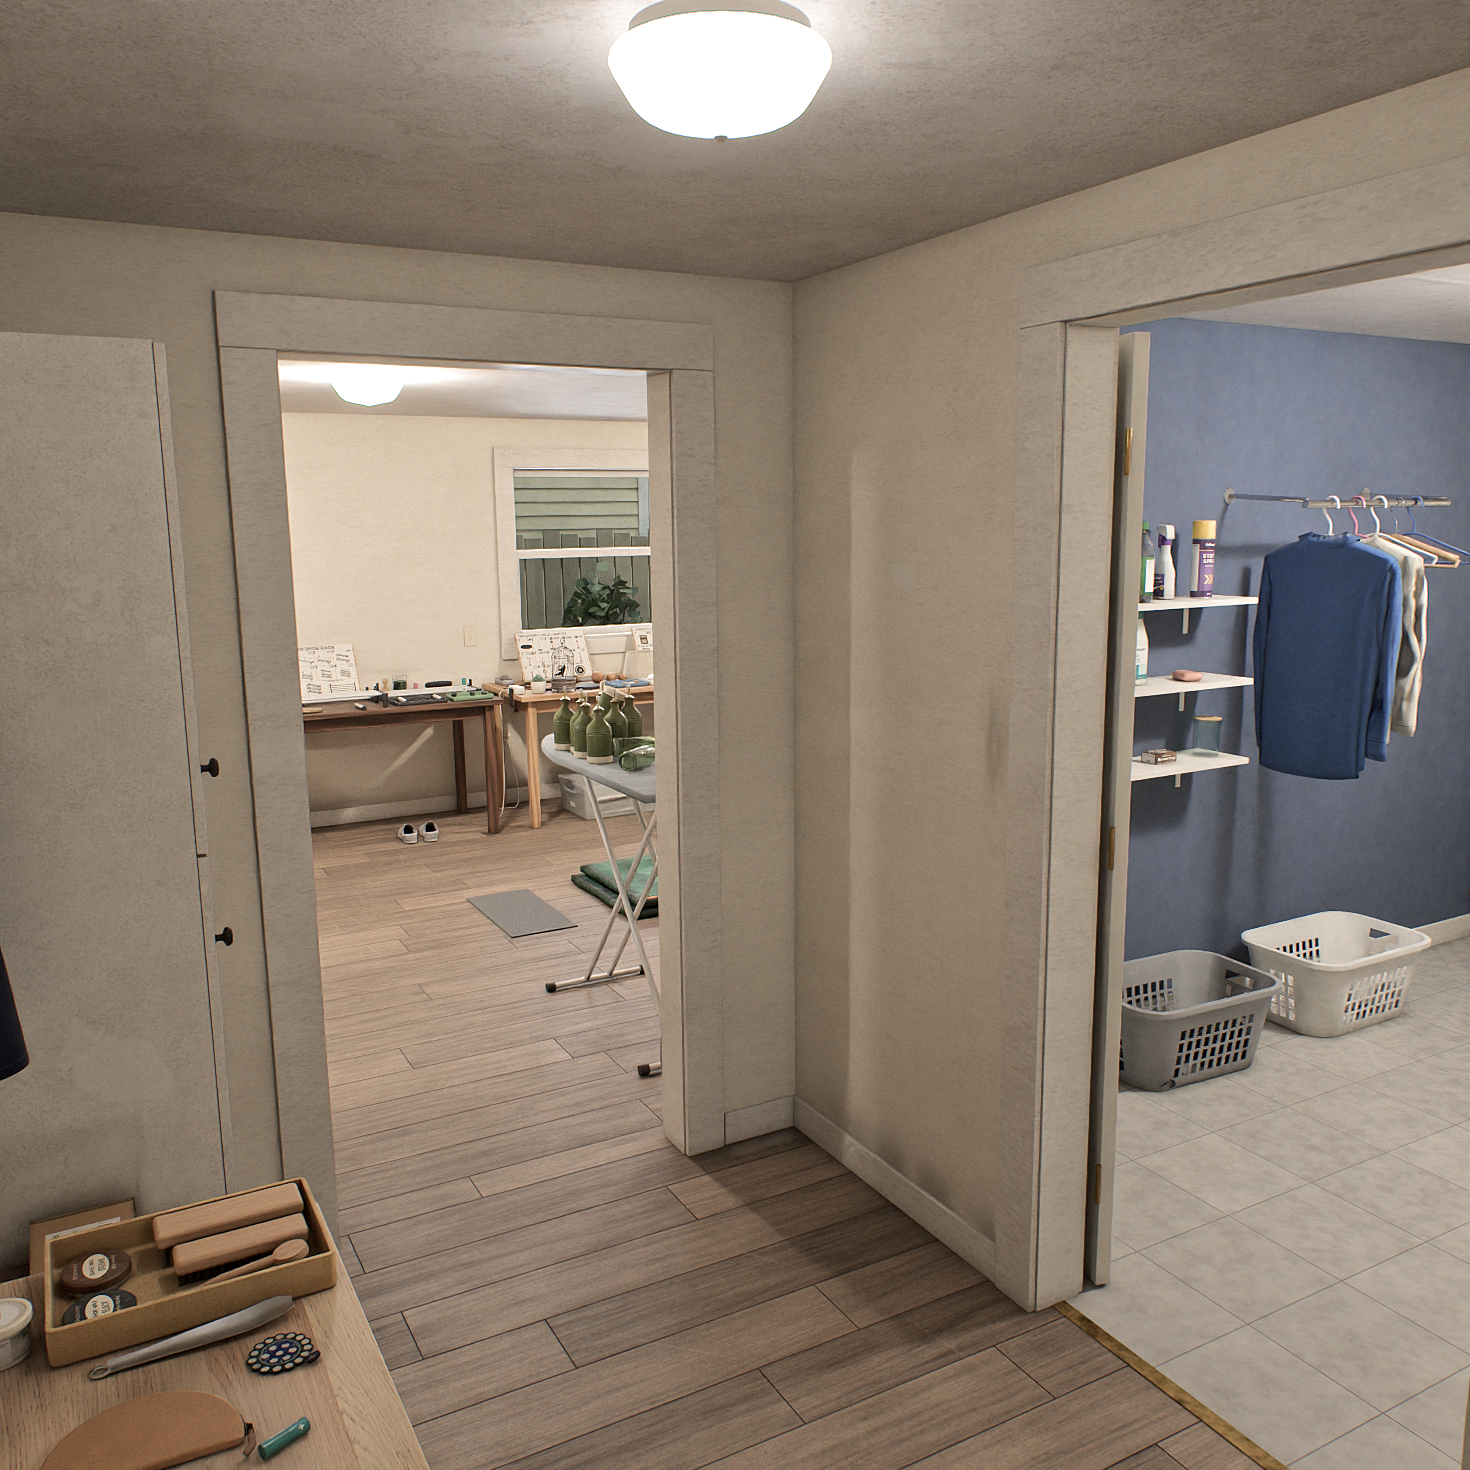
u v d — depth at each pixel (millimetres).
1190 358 3840
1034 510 2438
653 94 1462
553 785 7682
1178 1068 3762
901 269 2760
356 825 7059
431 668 7227
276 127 1857
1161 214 2129
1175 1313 2672
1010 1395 2430
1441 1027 4127
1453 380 4472
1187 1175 3227
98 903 2124
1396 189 1749
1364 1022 4121
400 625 7106
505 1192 3187
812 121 1861
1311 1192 3139
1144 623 3907
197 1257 1464
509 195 2263
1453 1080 3744
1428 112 1718
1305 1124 3487
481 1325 2662
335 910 5519
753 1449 2298
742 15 1384
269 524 2621
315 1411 1265
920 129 1906
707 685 3176
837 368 3009
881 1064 3120
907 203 2358
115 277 2439
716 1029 3337
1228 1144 3383
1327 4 1453
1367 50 1601
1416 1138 3402
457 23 1477
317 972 2803
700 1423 2366
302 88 1692
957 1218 2882
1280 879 4404
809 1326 2645
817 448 3117
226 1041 2747
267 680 2663
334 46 1544
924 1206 2992
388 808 7211
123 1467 1177
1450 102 1691
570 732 4306
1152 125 1901
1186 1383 2457
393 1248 2948
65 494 2014
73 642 2050
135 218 2398
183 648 2133
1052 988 2568
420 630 7165
